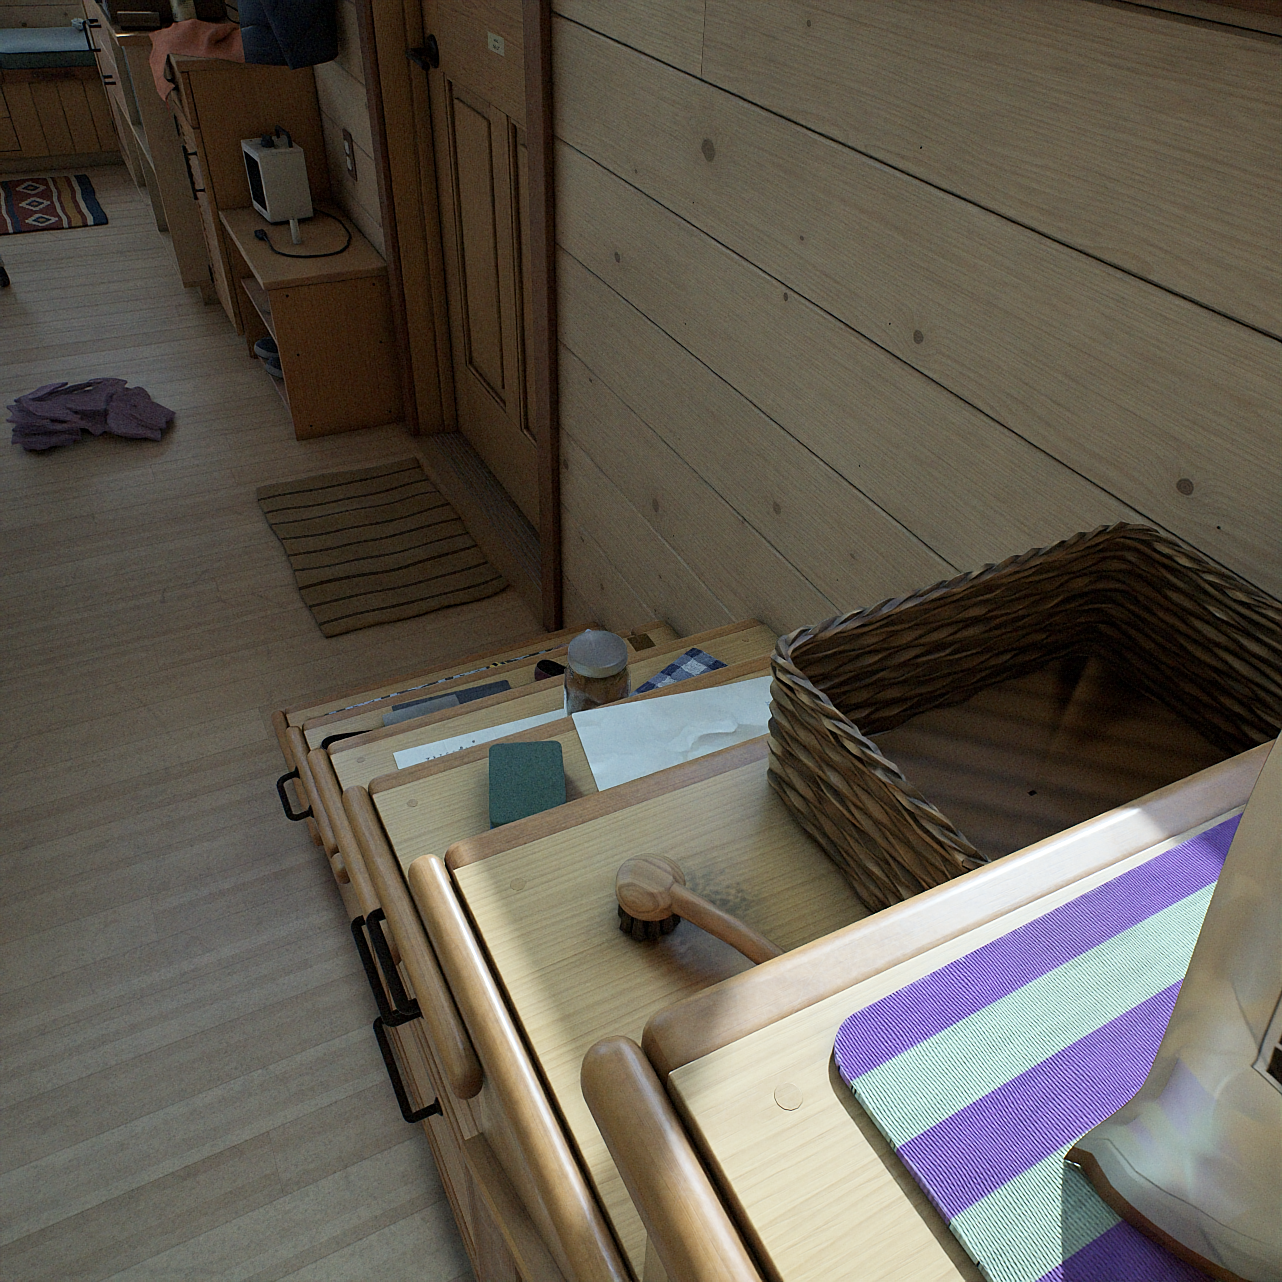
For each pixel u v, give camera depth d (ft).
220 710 6.903
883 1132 1.110
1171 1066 0.942
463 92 7.579
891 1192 1.072
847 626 2.188
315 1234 4.496
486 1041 1.861
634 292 5.126
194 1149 4.748
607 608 6.598
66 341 11.014
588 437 6.139
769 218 3.972
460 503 8.931
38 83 14.507
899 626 2.279
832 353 3.844
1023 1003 1.226
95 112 14.976
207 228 10.741
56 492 8.816
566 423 6.392
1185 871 1.386
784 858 2.185
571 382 6.149
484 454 9.324
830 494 4.091
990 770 2.376
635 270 5.056
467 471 9.311
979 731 2.472
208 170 9.763
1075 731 2.485
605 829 2.226
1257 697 2.355
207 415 9.932
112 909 5.700
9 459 9.185
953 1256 1.028
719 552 5.049
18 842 6.021
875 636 2.271
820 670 2.222
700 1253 1.026
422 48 7.694
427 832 2.998
